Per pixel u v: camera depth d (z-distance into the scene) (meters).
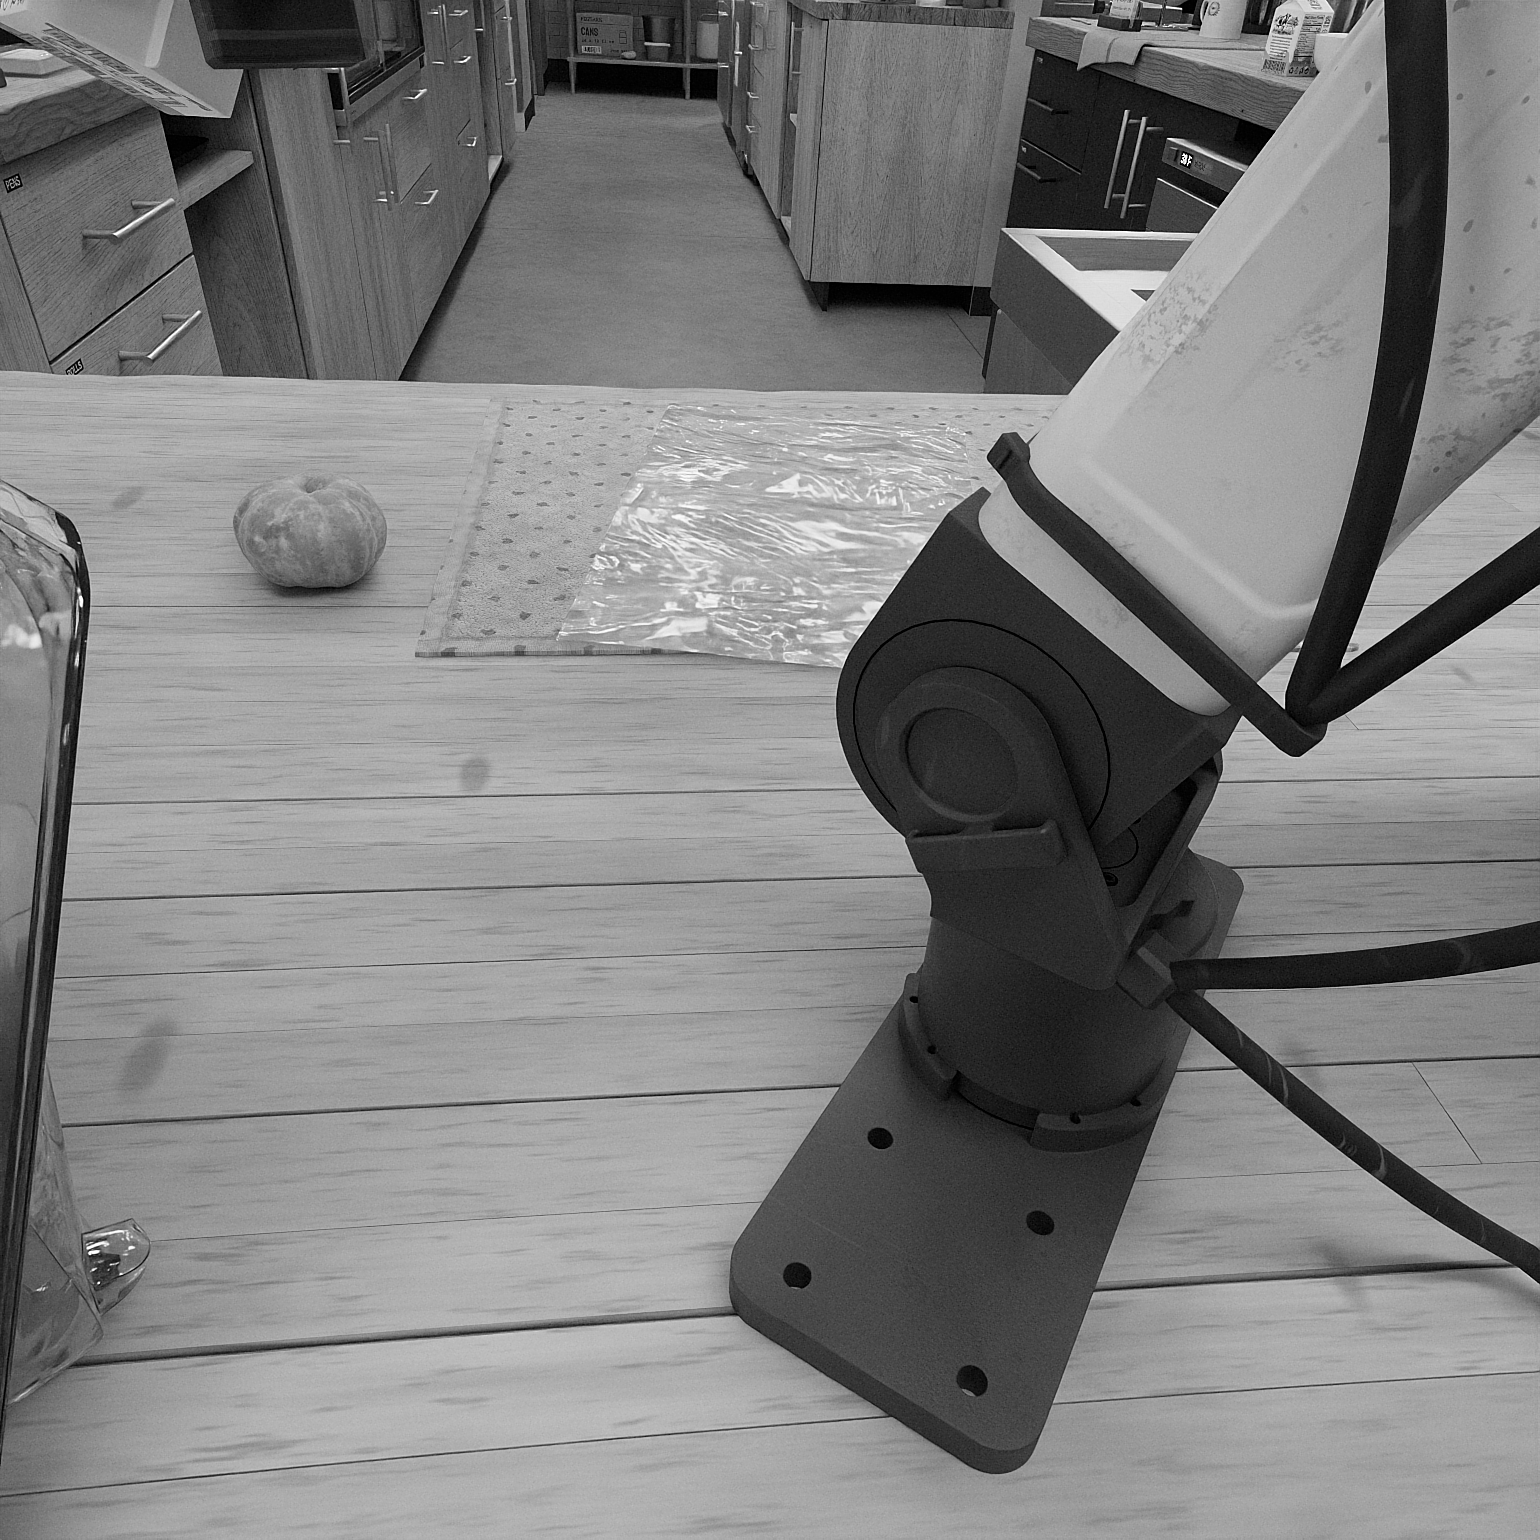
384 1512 0.212
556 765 0.398
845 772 0.403
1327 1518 0.220
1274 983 0.208
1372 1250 0.265
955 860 0.221
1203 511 0.180
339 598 0.484
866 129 3.749
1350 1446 0.230
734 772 0.400
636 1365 0.235
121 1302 0.241
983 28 3.615
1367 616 0.520
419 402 0.678
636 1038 0.303
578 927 0.335
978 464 0.640
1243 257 0.164
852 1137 0.269
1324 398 0.167
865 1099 0.278
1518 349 0.152
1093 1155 0.269
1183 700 0.193
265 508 0.463
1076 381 0.913
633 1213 0.262
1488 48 0.140
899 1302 0.238
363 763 0.393
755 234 5.014
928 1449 0.225
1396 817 0.399
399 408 0.668
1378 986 0.333
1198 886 0.261
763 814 0.382
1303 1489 0.224
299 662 0.442
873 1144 0.276
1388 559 0.570
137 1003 0.304
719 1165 0.273
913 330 3.944
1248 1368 0.242
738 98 6.025
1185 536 0.183
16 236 1.160
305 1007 0.306
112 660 0.436
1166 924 0.249
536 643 0.459
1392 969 0.188
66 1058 0.289
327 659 0.445
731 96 6.698
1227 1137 0.288
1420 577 0.555
